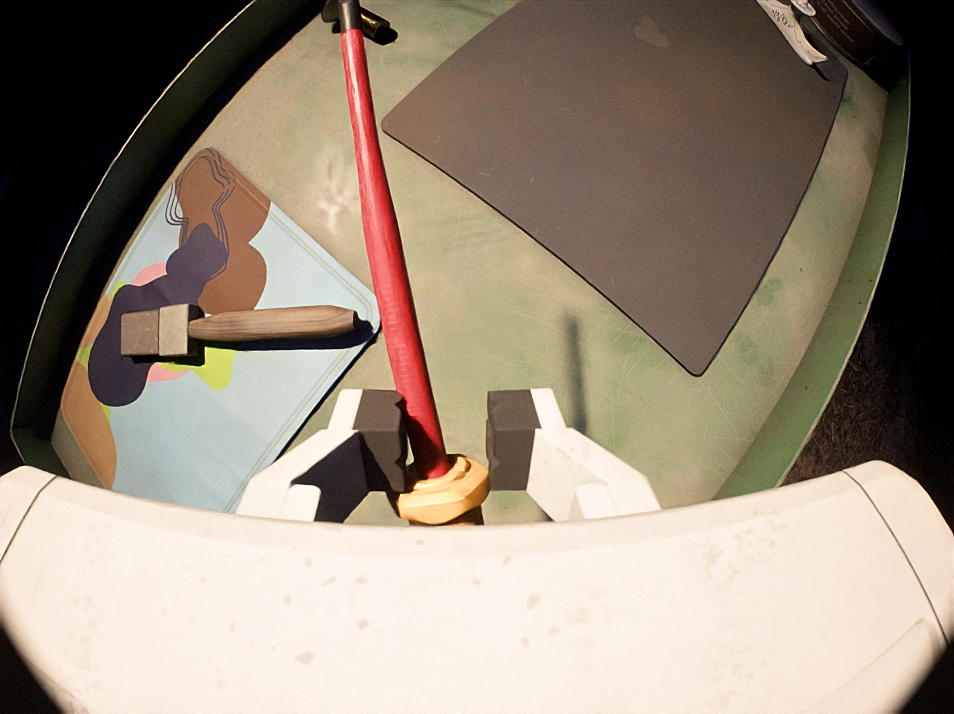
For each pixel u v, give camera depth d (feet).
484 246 0.780
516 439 0.286
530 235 0.769
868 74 0.768
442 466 0.325
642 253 0.762
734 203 0.760
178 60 3.560
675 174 0.762
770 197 0.759
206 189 0.775
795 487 0.189
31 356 0.656
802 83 0.758
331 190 0.783
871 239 0.689
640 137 0.763
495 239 0.780
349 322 0.716
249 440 0.773
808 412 0.653
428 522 0.302
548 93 0.764
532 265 0.779
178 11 3.536
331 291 0.772
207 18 3.559
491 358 0.779
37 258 3.581
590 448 0.262
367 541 0.165
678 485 0.775
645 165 0.762
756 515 0.172
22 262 3.588
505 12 0.766
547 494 0.288
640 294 0.762
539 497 0.297
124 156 0.655
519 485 0.308
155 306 0.776
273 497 0.209
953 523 3.428
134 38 3.481
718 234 0.761
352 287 0.771
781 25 0.735
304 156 0.784
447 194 0.781
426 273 0.781
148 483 0.776
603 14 0.763
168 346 0.727
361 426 0.277
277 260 0.773
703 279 0.761
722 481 0.774
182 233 0.776
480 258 0.780
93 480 0.789
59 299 0.689
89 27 2.517
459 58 0.766
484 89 0.766
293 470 0.230
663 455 0.776
